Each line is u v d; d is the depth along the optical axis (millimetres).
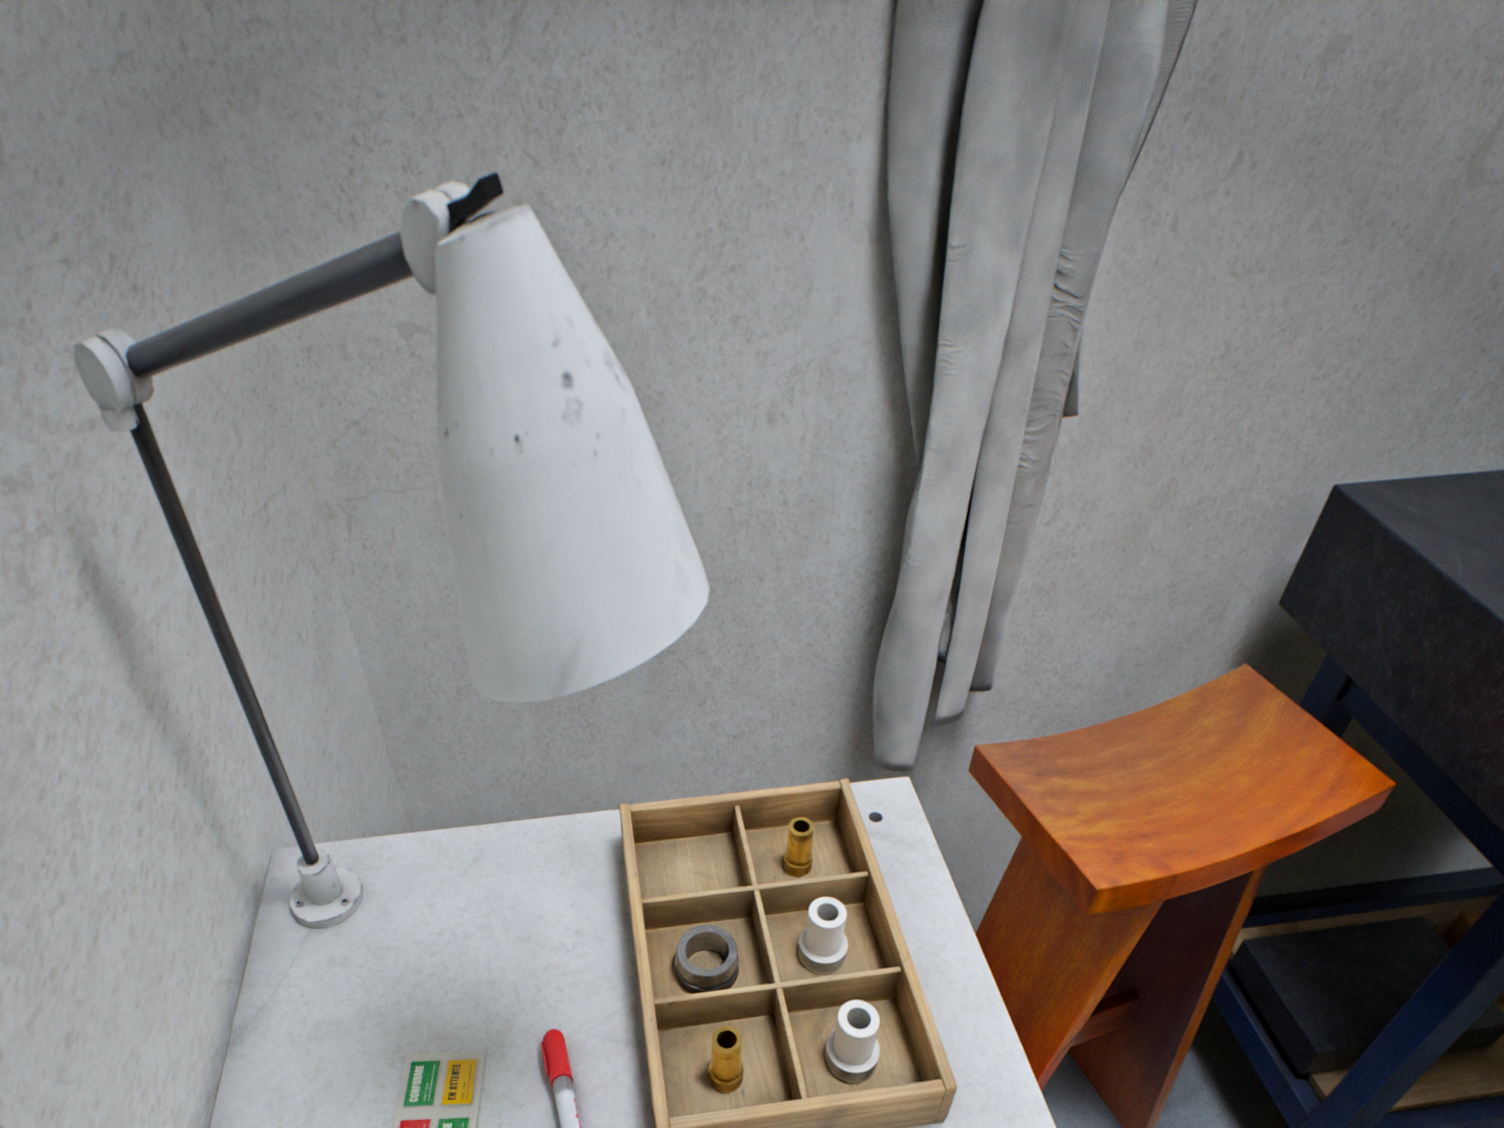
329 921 777
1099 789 1131
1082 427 1204
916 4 864
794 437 1158
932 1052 648
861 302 1065
